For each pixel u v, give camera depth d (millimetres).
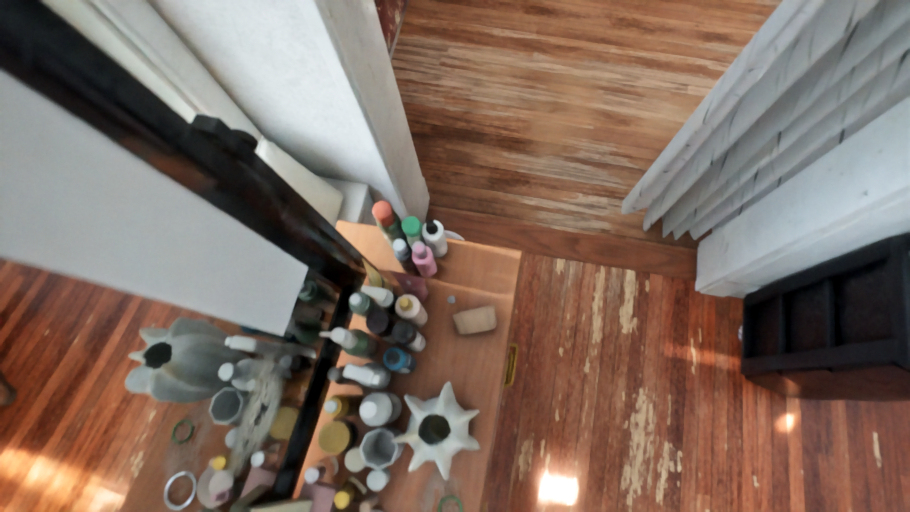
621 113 2084
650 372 1734
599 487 1610
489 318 935
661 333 1780
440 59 2161
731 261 1580
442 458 707
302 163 1353
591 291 1827
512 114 2073
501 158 2003
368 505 804
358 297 820
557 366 1736
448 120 2058
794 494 1612
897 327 1056
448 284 1004
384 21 2009
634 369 1737
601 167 1998
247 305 607
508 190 1957
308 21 763
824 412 1698
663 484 1616
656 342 1769
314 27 775
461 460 896
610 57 2180
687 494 1607
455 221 1906
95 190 381
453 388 938
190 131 446
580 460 1636
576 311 1802
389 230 896
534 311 1800
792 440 1667
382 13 1968
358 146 1194
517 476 1617
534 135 2041
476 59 2164
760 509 1596
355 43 891
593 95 2112
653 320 1795
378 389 935
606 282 1840
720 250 1678
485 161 1998
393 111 1213
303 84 969
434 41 2193
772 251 1336
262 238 612
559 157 2009
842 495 1614
